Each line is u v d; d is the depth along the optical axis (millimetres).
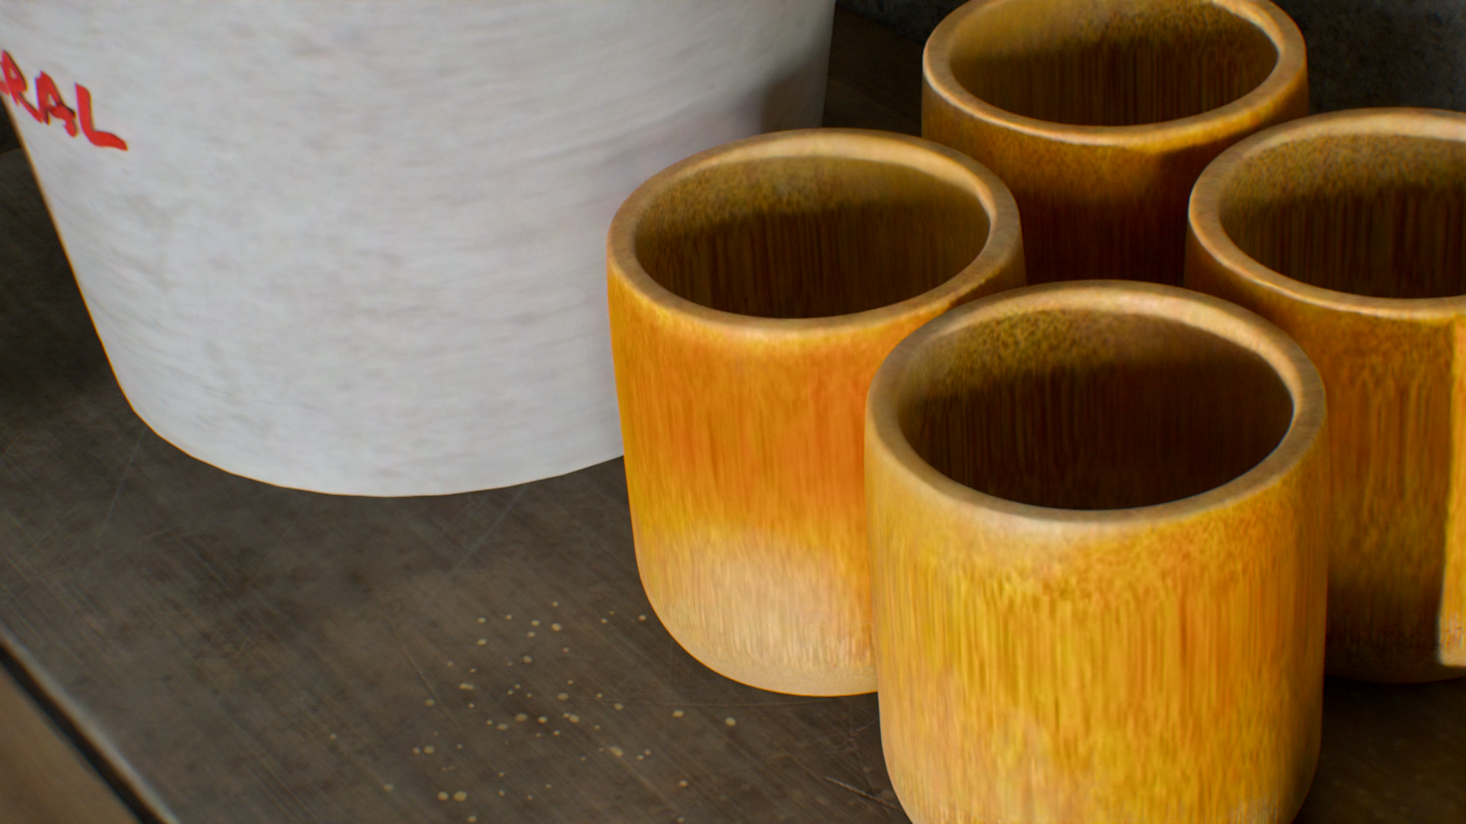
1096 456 581
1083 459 582
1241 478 510
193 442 692
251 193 627
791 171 624
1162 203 620
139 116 624
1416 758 581
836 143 620
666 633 628
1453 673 595
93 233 665
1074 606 510
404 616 639
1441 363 554
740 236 628
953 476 572
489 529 664
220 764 603
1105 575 506
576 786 590
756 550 586
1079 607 510
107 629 643
